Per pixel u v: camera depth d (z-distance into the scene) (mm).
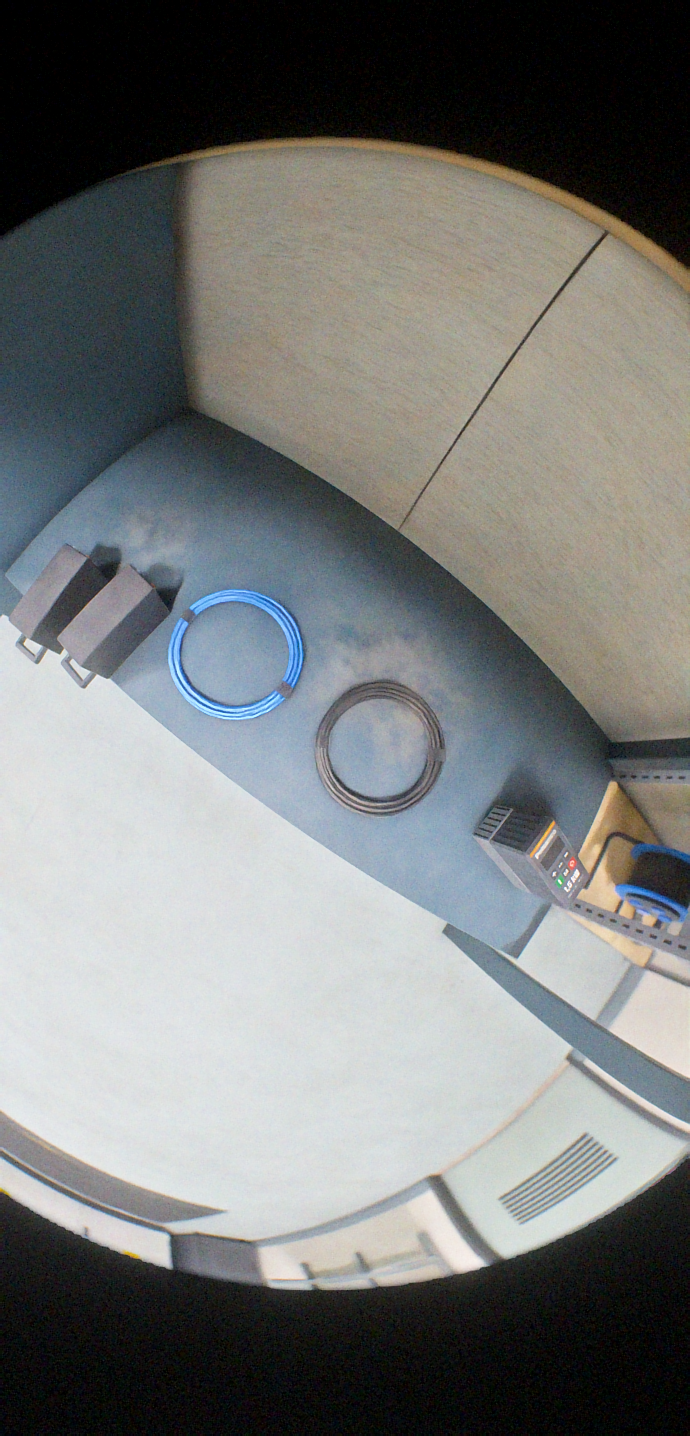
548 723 617
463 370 292
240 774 507
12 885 583
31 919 582
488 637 610
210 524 541
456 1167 611
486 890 556
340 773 533
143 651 500
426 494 532
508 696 604
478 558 585
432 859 544
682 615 346
